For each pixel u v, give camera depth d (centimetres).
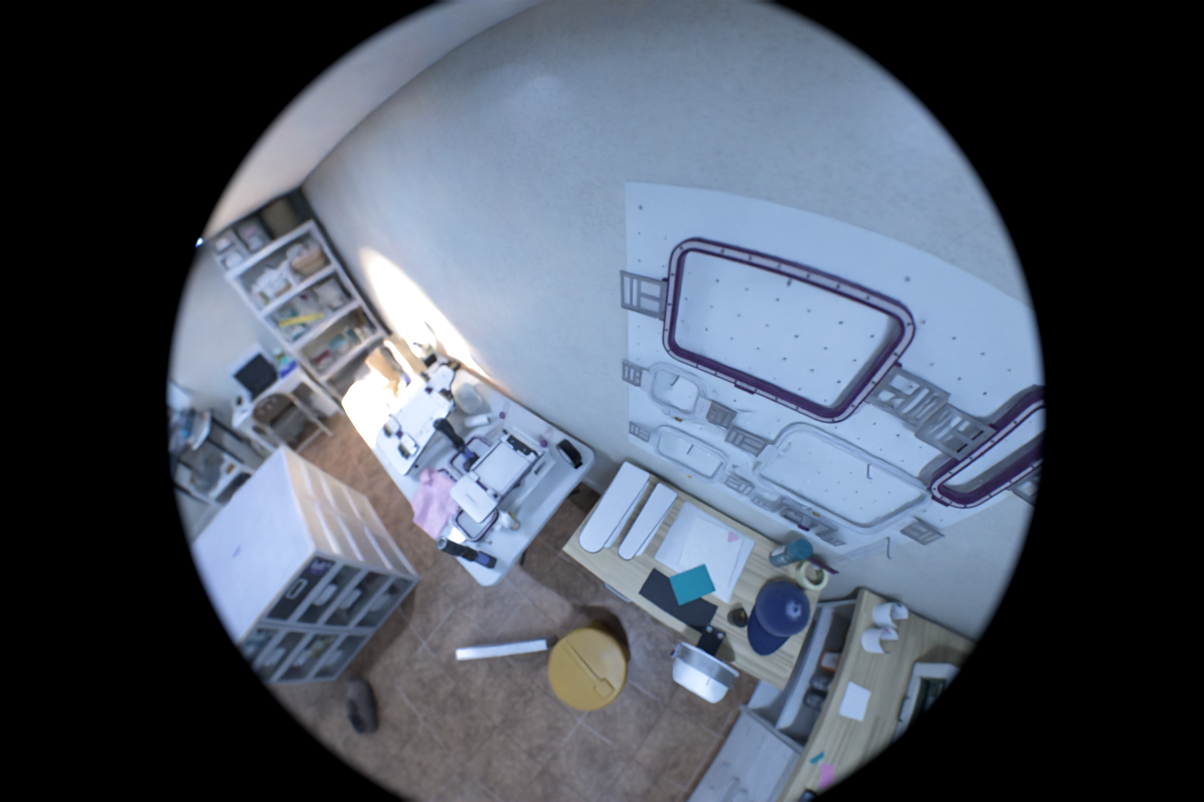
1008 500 29.3
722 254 36.0
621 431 107.9
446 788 82.0
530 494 118.1
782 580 83.8
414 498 117.7
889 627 66.1
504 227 66.0
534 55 30.7
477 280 92.8
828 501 60.6
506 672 125.9
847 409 39.0
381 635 134.3
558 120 38.6
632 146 36.5
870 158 21.0
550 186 50.0
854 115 18.9
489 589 155.4
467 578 159.6
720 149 30.6
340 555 105.9
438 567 163.8
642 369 70.4
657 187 37.3
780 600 71.9
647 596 85.9
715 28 19.2
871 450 44.2
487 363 147.6
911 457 39.0
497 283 86.7
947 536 43.9
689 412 71.0
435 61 37.0
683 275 45.9
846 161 23.0
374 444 140.2
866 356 35.1
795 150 25.6
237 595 73.0
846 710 53.5
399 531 179.4
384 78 35.8
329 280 210.4
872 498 50.7
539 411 149.9
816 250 30.7
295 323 197.0
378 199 93.1
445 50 33.0
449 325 143.7
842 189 25.4
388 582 135.5
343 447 230.9
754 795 53.0
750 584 84.6
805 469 58.8
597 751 99.4
